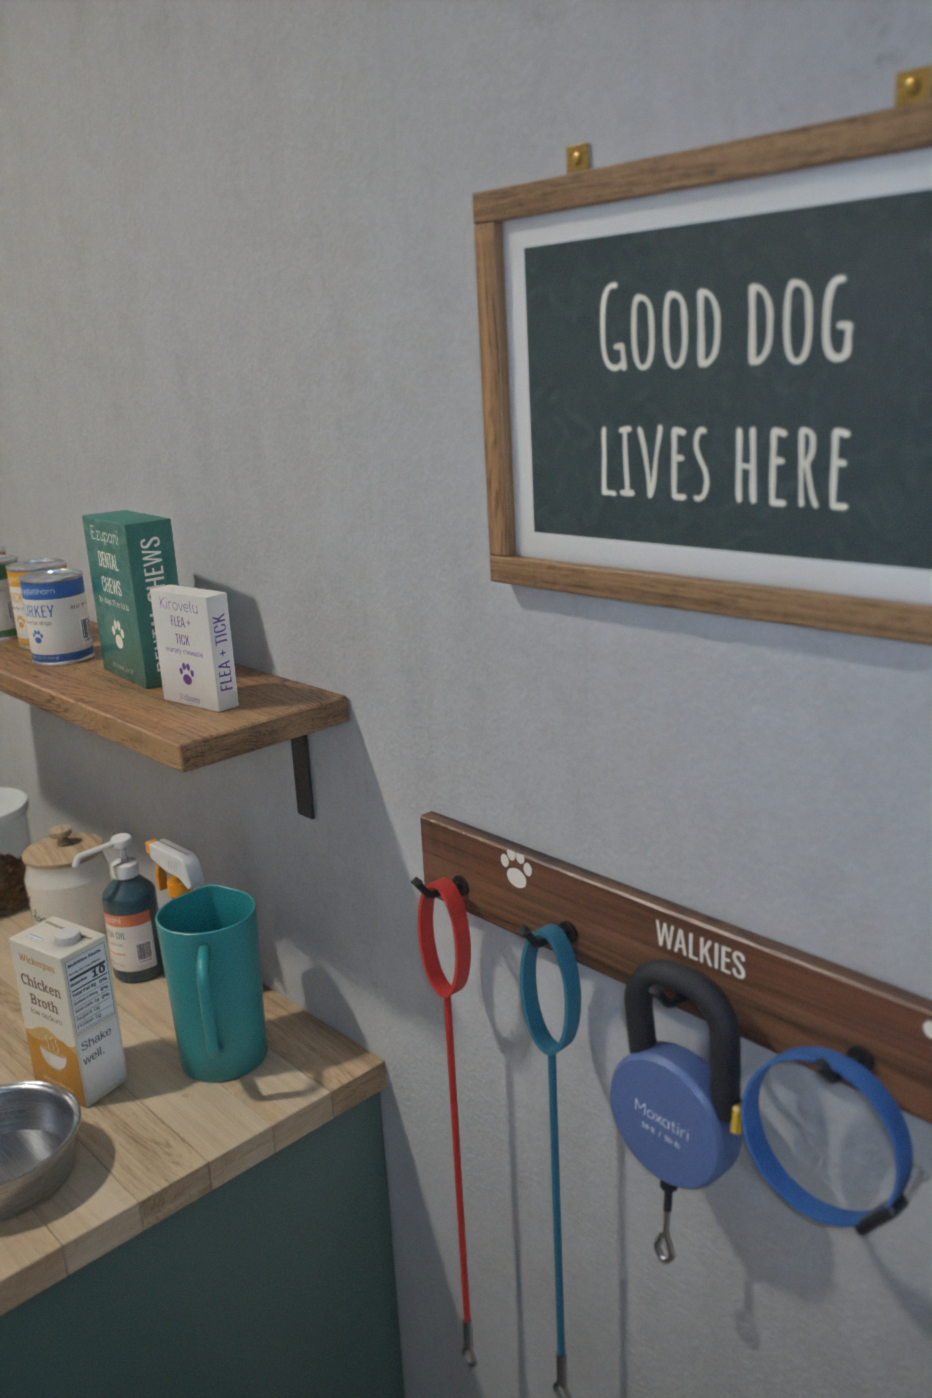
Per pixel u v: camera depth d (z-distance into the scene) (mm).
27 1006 1321
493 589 1040
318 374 1152
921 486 717
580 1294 1198
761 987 896
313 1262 1368
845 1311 938
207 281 1257
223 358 1269
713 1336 1062
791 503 786
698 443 829
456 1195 1233
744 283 772
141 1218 1168
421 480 1077
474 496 1029
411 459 1080
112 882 1551
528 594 1009
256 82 1115
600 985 1061
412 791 1204
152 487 1455
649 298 831
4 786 2134
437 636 1114
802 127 707
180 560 1447
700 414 822
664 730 932
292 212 1122
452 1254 1365
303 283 1135
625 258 837
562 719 1015
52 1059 1323
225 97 1156
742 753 880
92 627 1631
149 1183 1185
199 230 1245
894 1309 901
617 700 962
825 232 723
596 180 827
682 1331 1093
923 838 786
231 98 1149
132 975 1564
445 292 995
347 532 1179
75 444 1585
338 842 1333
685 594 857
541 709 1031
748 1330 1026
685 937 942
